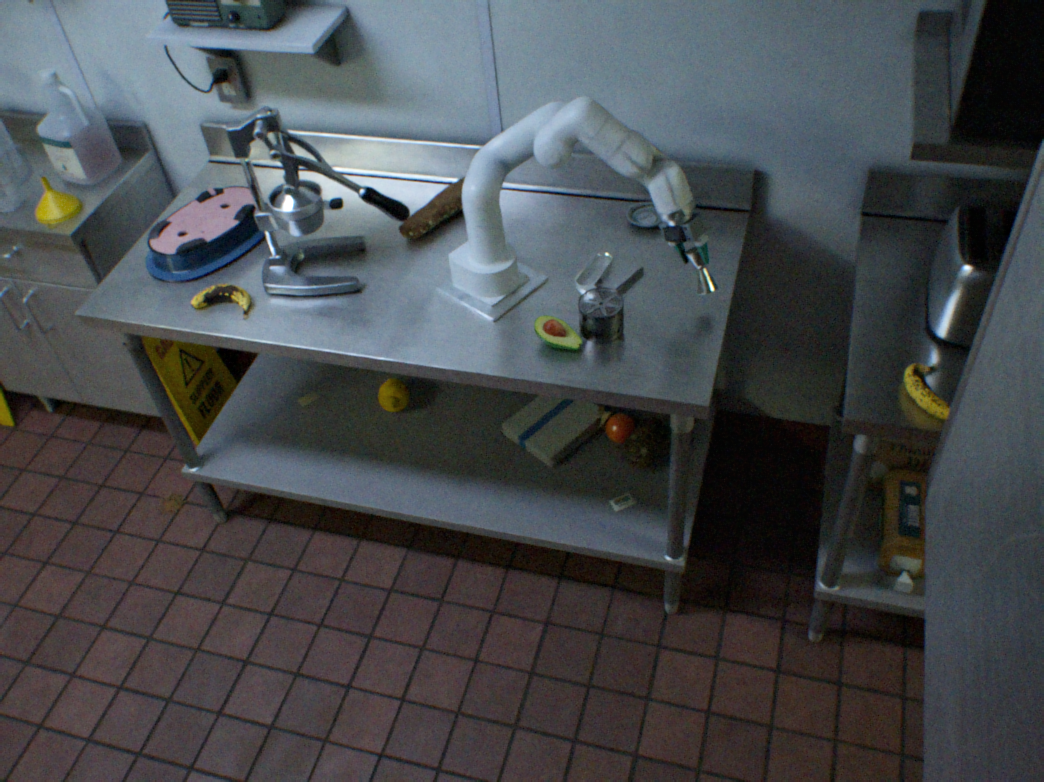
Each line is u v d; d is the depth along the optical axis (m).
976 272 1.806
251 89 2.553
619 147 1.870
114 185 2.667
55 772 2.428
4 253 2.686
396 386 2.778
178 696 2.548
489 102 2.374
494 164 2.053
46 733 2.505
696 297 2.135
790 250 2.439
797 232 2.396
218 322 2.217
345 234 2.412
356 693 2.511
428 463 2.691
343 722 2.458
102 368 2.958
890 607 2.275
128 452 3.181
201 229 2.365
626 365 2.006
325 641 2.626
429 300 2.207
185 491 3.042
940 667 0.297
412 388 2.902
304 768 2.382
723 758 2.311
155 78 2.616
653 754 2.332
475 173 2.023
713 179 2.319
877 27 1.990
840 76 2.086
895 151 2.172
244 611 2.714
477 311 2.157
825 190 2.291
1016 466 0.245
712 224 2.312
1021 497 0.236
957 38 1.779
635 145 1.876
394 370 2.101
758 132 2.233
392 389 2.769
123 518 2.987
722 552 2.715
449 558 2.780
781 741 2.327
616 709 2.420
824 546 2.392
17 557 2.919
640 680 2.468
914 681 2.402
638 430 2.595
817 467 2.894
